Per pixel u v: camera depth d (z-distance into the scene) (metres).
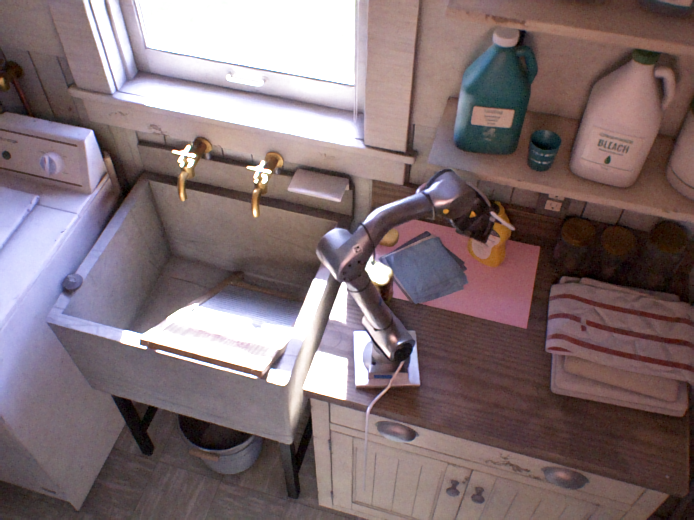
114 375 1.888
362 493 2.057
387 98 1.611
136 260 2.063
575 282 1.680
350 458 1.872
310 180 1.839
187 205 2.072
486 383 1.571
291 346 1.692
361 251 1.181
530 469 1.622
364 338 1.630
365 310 1.370
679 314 1.579
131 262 2.037
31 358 1.831
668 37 1.119
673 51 1.119
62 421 2.052
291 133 1.771
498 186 1.744
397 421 1.633
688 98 1.419
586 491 1.624
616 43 1.136
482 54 1.348
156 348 1.644
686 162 1.342
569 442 1.485
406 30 1.464
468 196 1.244
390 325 1.448
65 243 1.863
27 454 1.949
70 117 2.015
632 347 1.532
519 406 1.536
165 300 2.174
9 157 1.933
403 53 1.508
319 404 1.683
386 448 1.761
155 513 2.305
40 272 1.785
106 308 1.956
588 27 1.137
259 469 2.394
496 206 1.456
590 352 1.522
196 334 1.722
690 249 1.689
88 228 1.954
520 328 1.660
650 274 1.756
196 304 1.897
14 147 1.919
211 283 2.214
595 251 1.785
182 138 1.918
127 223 1.972
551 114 1.541
